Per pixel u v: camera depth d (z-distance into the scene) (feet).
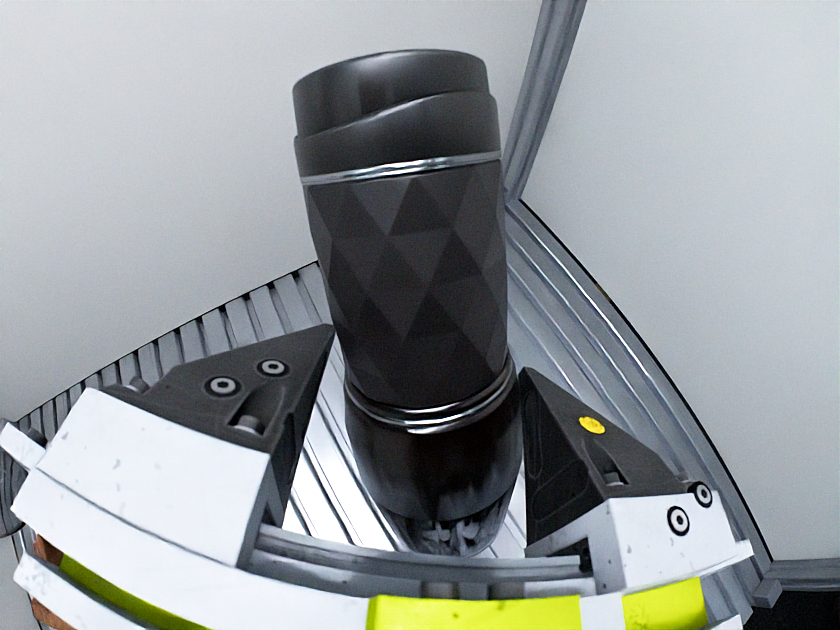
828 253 0.461
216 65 0.563
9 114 0.308
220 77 0.591
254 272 1.152
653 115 0.784
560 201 1.312
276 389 0.246
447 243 0.252
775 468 0.723
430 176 0.230
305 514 0.898
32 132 0.376
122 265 0.787
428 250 0.252
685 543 0.171
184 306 1.067
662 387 1.107
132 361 1.038
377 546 0.837
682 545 0.169
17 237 0.488
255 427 0.198
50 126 0.402
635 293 1.155
